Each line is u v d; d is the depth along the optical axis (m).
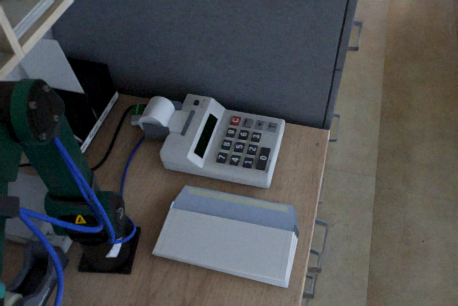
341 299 1.593
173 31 0.873
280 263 0.733
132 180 0.862
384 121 2.152
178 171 0.876
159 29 0.877
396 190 1.894
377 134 2.098
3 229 0.389
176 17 0.846
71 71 0.823
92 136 0.919
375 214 1.819
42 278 0.720
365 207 1.840
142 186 0.853
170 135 0.861
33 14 0.550
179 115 0.893
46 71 0.842
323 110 0.936
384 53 2.487
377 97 2.259
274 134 0.895
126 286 0.726
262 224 0.786
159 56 0.932
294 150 0.910
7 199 0.384
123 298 0.713
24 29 0.540
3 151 0.379
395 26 2.648
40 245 0.718
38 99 0.403
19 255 0.762
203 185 0.854
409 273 1.655
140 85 1.014
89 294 0.718
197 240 0.761
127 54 0.950
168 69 0.954
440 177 1.937
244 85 0.936
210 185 0.854
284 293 0.718
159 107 0.866
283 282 0.718
